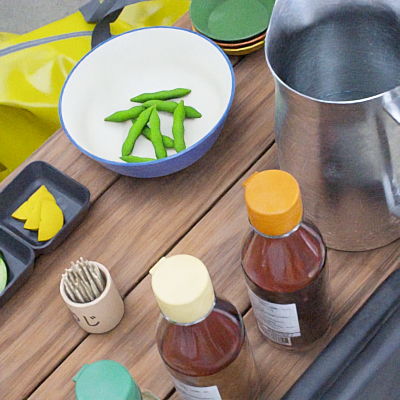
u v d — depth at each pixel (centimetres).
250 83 93.4
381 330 73.4
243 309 80.0
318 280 69.2
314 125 69.2
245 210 85.3
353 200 74.5
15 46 164.2
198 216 85.9
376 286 79.1
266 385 75.8
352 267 80.4
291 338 74.5
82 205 87.9
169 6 171.6
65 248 86.2
